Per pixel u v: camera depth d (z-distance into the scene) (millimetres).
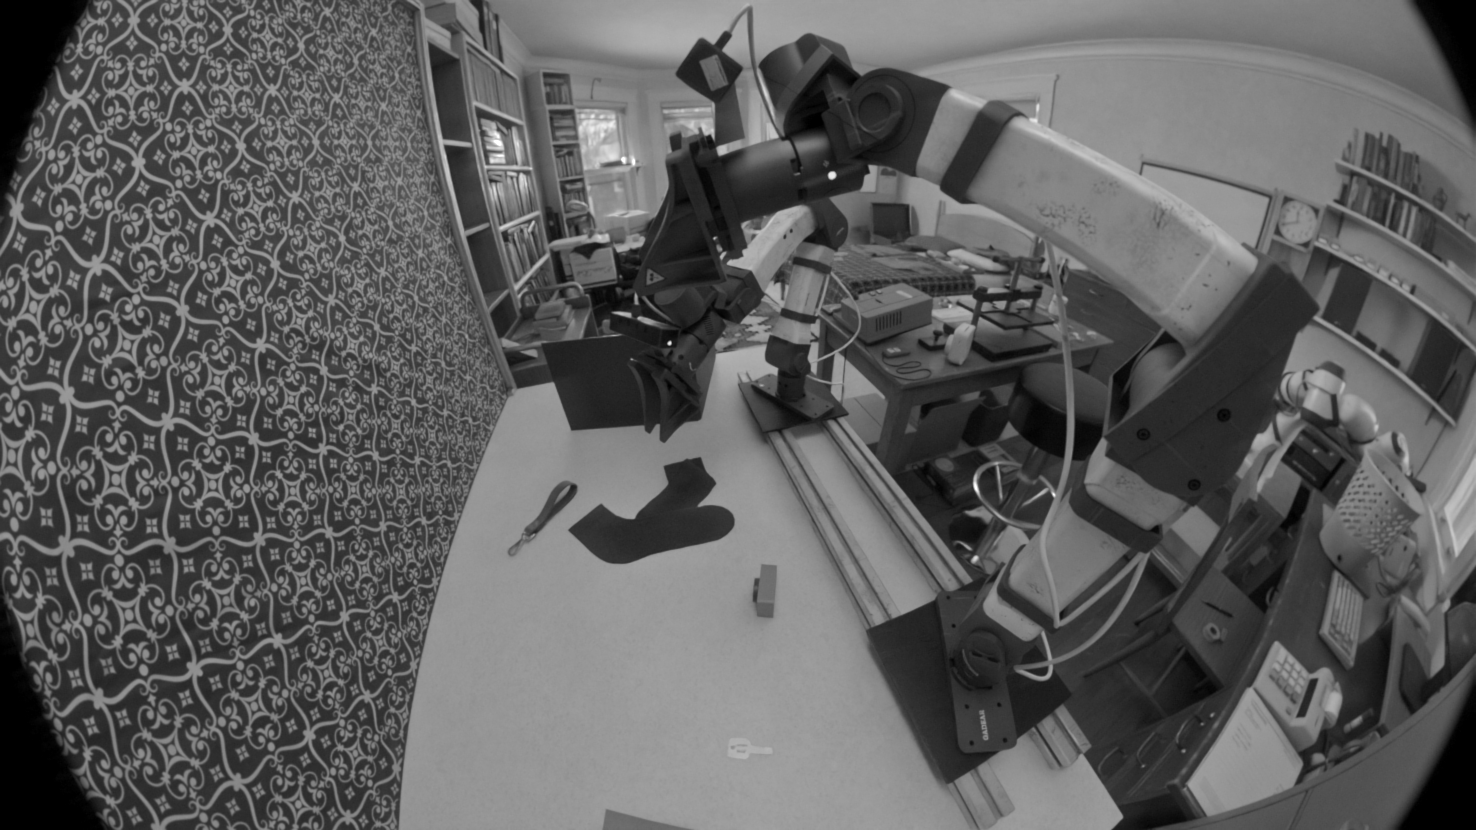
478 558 537
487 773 283
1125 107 1699
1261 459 534
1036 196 158
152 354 101
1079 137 2153
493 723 334
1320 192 666
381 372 449
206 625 112
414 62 473
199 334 152
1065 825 210
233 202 173
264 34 133
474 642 419
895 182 4524
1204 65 1028
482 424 778
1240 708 256
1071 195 145
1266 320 81
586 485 687
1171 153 1524
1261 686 258
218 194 152
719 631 461
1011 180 164
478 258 1448
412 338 542
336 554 299
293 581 226
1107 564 192
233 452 186
